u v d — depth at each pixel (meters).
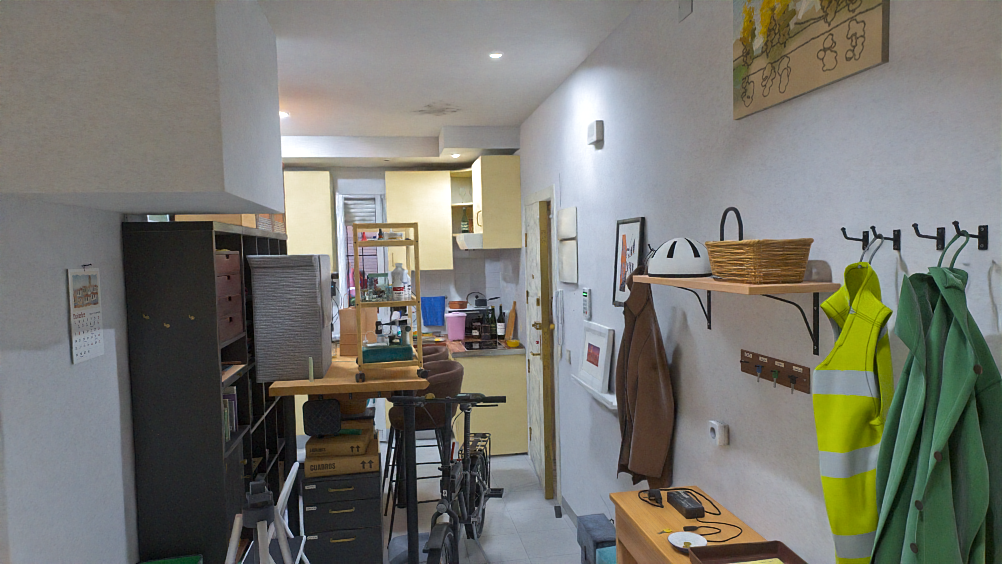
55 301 2.209
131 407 2.799
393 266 5.957
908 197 1.339
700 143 2.217
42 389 2.112
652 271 2.087
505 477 4.864
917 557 1.132
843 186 1.527
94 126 1.902
